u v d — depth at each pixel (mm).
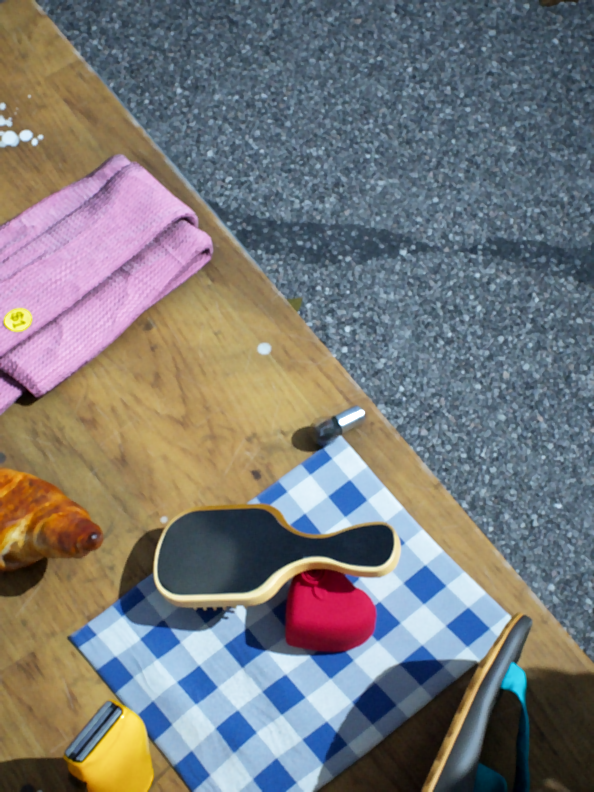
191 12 2387
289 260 2150
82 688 1067
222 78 2319
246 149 2250
